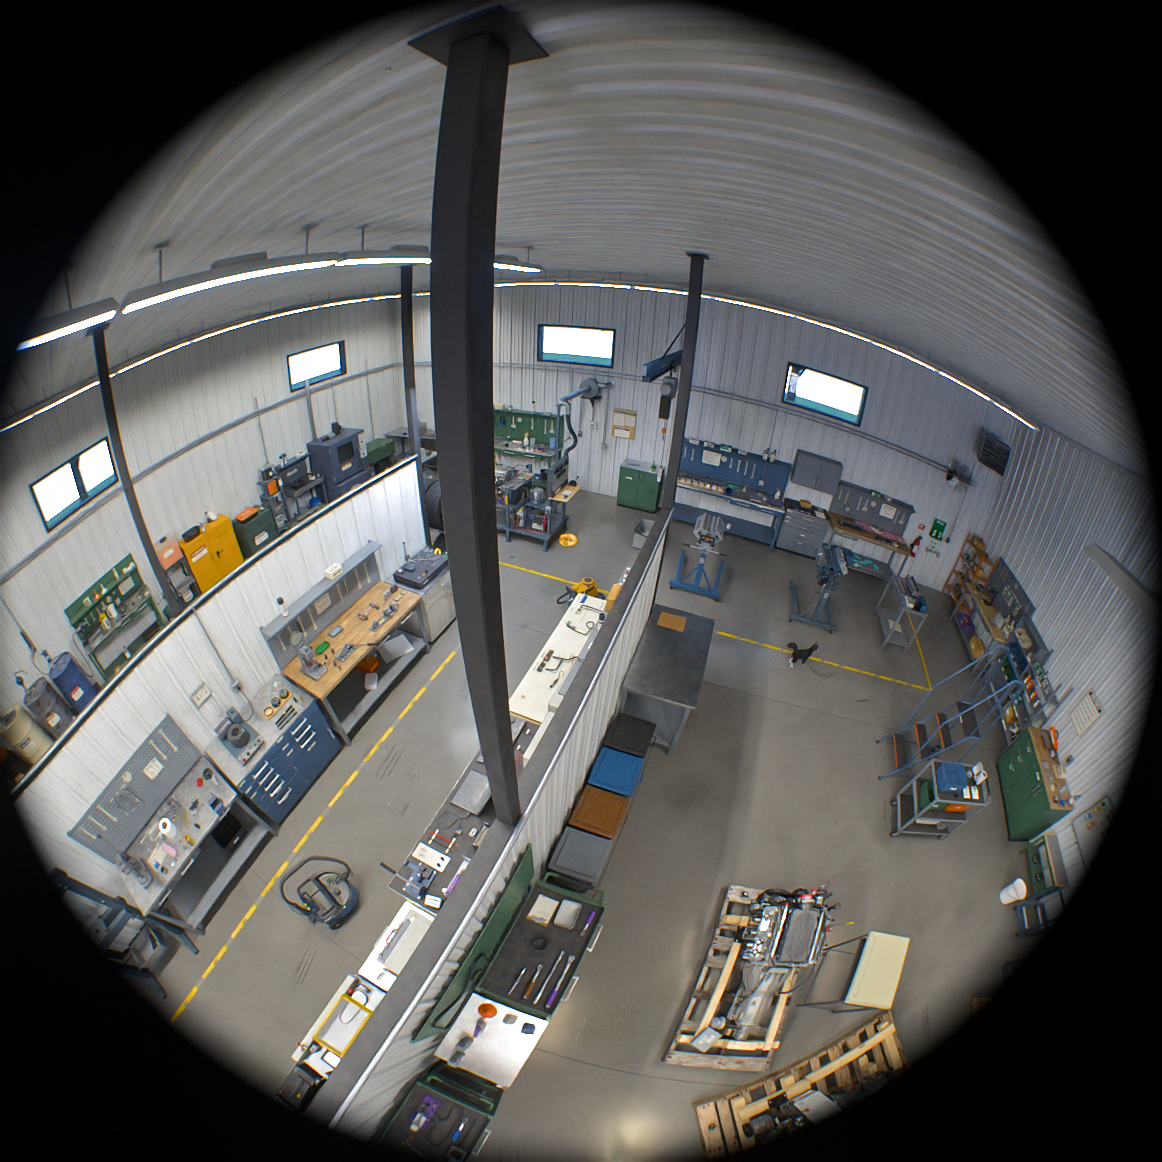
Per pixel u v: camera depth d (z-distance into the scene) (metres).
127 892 1.432
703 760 4.155
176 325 2.516
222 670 2.949
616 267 4.389
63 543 2.786
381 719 4.375
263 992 1.570
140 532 1.927
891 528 6.817
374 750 4.038
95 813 1.343
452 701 4.679
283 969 1.856
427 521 5.594
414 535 5.437
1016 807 2.490
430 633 5.216
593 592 6.059
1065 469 2.922
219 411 5.269
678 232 1.979
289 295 3.846
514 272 5.739
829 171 0.572
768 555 7.508
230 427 5.604
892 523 6.758
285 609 3.434
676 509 8.307
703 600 6.351
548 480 6.595
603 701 3.081
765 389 6.650
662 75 0.347
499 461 9.665
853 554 7.398
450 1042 1.306
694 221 1.606
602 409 8.115
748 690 4.936
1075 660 2.471
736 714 4.643
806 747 4.202
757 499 7.200
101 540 3.542
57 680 2.498
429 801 3.651
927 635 5.734
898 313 2.271
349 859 3.002
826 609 6.091
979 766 2.587
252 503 6.660
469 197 0.440
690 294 2.853
